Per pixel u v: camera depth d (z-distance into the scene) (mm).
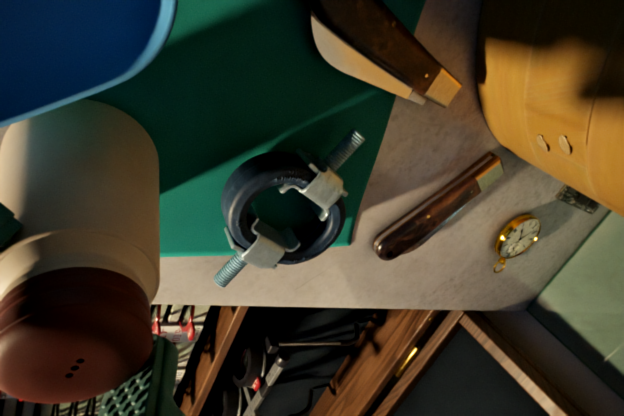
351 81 213
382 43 191
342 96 216
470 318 428
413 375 477
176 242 225
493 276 394
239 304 275
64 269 104
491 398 421
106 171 135
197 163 204
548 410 362
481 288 398
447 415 459
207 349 400
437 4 208
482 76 239
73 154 135
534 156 251
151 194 151
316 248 239
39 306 94
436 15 211
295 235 239
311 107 212
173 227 219
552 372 440
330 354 531
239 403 426
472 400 437
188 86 181
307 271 283
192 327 335
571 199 369
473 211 321
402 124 243
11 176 131
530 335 465
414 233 284
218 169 211
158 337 128
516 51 207
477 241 348
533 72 203
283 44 188
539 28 191
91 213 117
